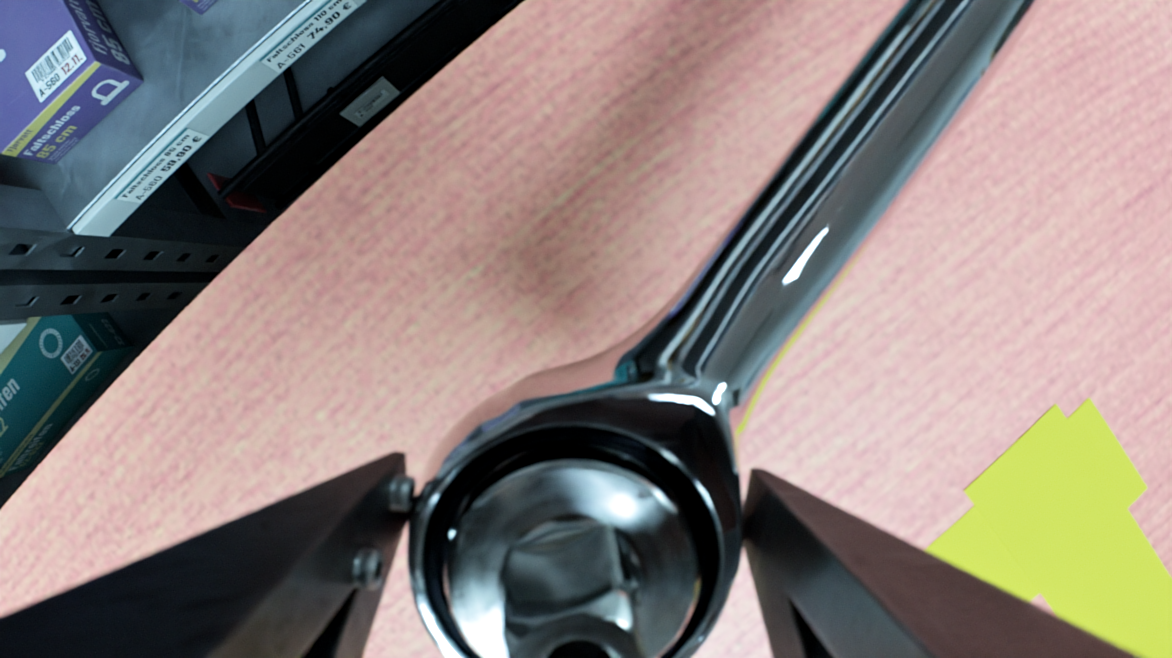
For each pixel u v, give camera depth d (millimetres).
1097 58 175
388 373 180
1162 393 179
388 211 178
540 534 91
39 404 727
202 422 181
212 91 424
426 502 93
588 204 178
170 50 422
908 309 179
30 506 183
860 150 95
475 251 178
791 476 181
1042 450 180
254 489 182
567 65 176
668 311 102
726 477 95
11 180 426
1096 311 178
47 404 727
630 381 94
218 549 66
